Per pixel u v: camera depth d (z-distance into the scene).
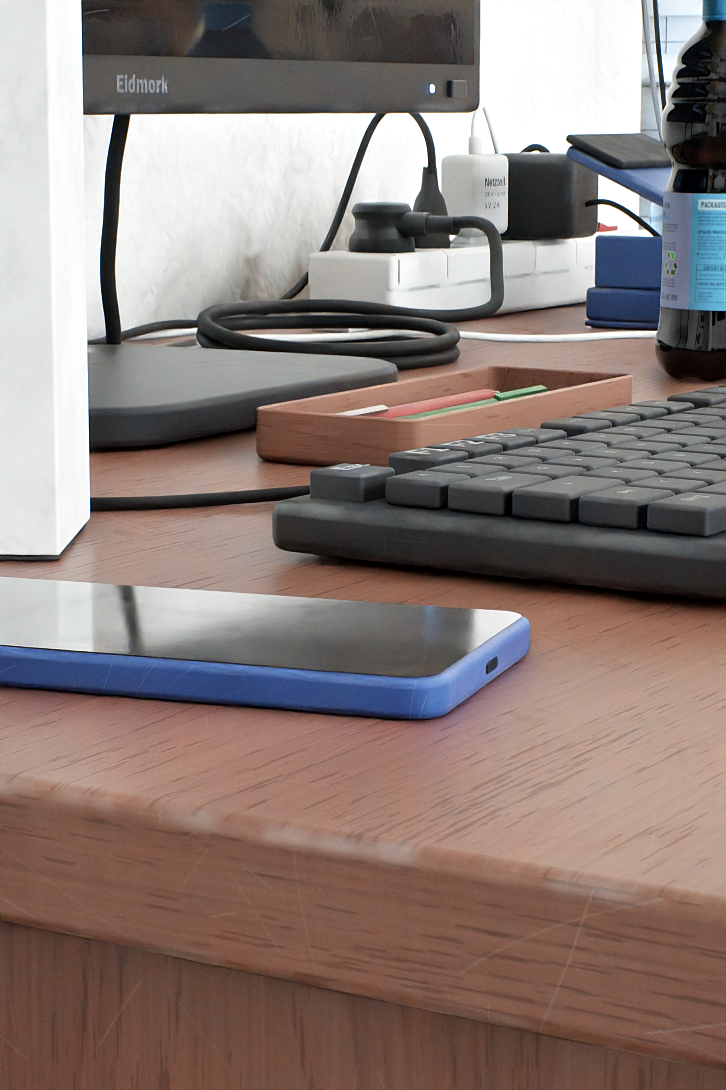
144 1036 0.460
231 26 1.012
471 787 0.450
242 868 0.431
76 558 0.677
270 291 1.485
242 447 0.896
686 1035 0.391
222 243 1.439
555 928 0.401
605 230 1.601
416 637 0.534
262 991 0.445
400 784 0.452
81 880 0.450
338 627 0.544
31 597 0.577
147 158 1.371
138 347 1.095
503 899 0.405
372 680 0.499
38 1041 0.474
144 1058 0.461
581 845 0.415
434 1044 0.428
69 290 0.686
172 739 0.484
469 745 0.480
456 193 1.451
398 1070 0.432
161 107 0.979
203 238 1.422
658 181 1.373
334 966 0.424
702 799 0.442
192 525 0.730
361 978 0.421
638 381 1.111
